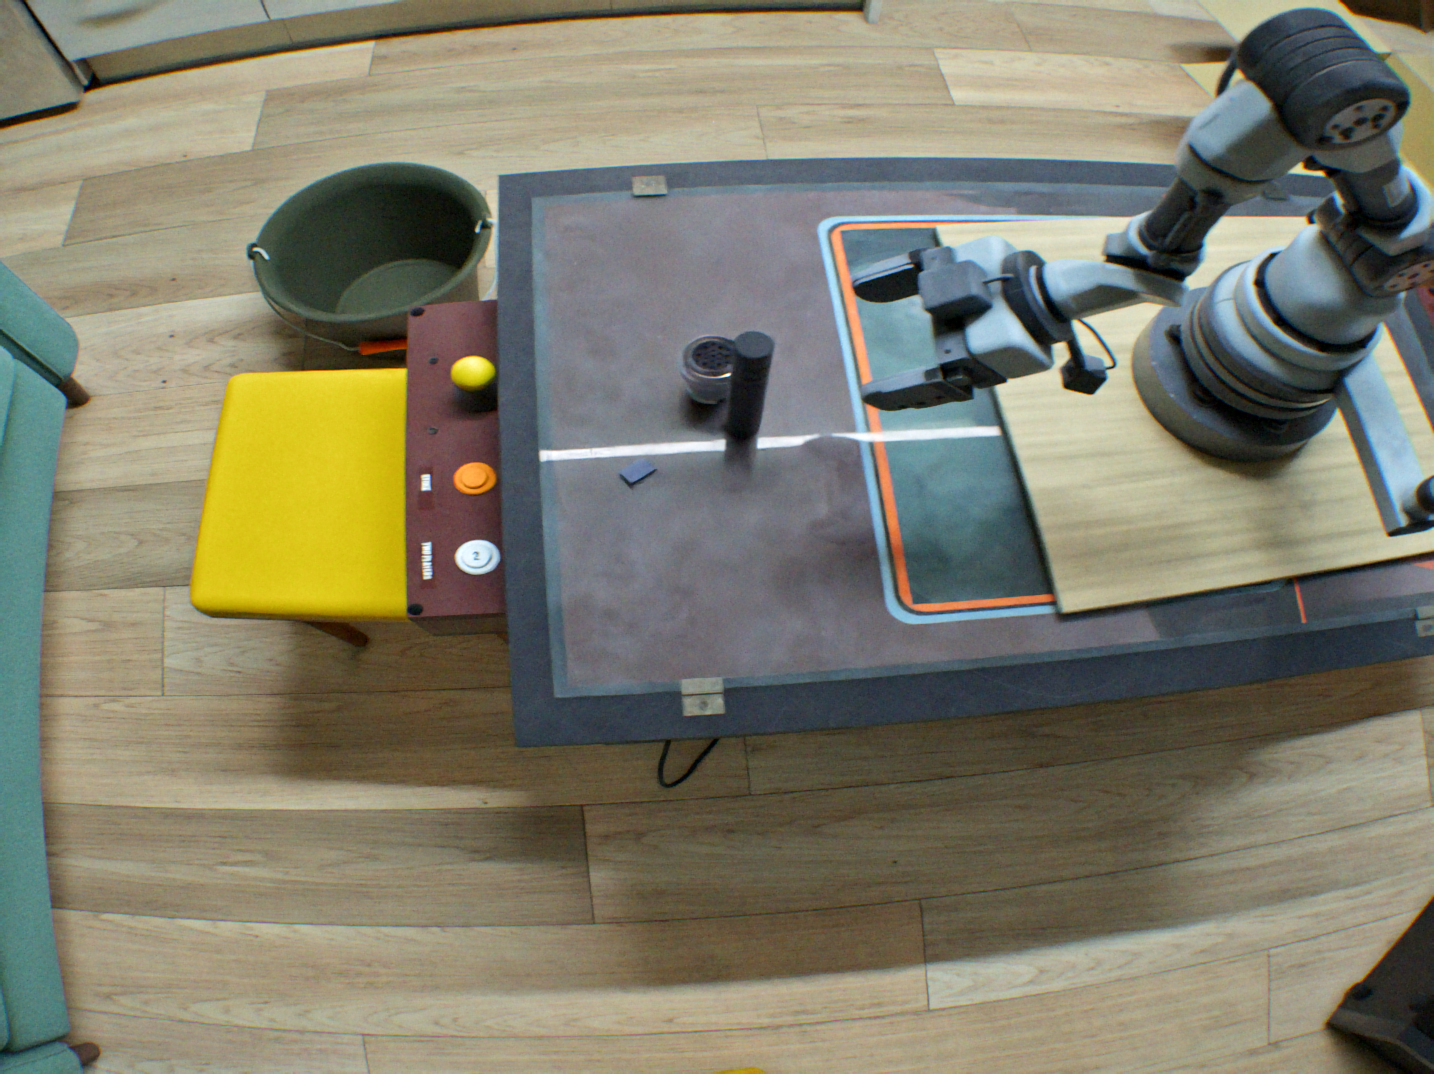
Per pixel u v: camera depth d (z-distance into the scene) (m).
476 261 1.383
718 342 0.809
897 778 1.372
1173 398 0.799
